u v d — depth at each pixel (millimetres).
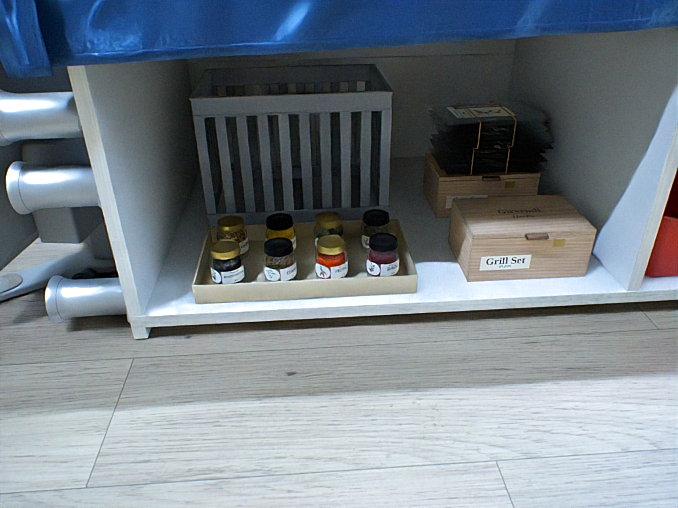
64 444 595
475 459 572
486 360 702
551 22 573
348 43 563
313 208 928
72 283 739
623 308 793
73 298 729
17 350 730
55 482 554
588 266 816
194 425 616
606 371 682
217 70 985
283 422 618
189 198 1040
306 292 747
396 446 587
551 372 682
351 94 833
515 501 529
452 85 1145
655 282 778
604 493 536
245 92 1011
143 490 545
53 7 532
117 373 689
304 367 695
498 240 753
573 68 879
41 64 539
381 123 863
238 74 992
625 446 584
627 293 760
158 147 842
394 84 1136
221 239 822
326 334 751
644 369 684
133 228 703
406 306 745
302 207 982
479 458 573
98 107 601
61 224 746
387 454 579
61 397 655
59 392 662
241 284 733
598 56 804
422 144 1204
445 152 920
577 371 682
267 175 889
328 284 743
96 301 731
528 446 585
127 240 678
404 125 1180
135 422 620
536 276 787
